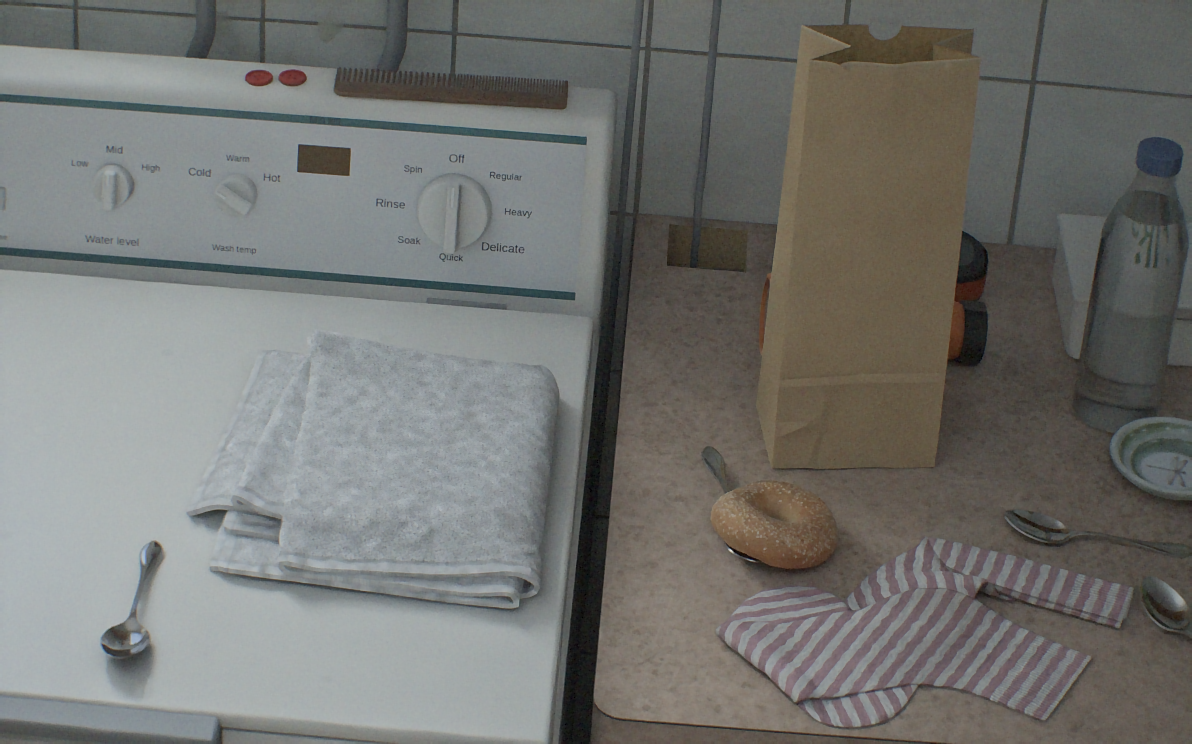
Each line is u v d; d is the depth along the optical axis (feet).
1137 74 7.875
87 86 7.521
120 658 6.295
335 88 7.535
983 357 7.710
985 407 7.527
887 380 7.156
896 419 7.218
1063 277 7.827
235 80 7.565
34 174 7.591
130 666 6.351
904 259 6.991
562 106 7.536
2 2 7.922
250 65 7.633
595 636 8.981
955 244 6.996
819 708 6.535
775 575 6.921
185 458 6.969
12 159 7.580
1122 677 6.691
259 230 7.623
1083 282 7.666
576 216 7.585
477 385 7.098
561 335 7.485
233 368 7.278
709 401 7.472
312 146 7.544
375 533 6.650
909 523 7.115
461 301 7.582
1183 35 7.804
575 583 7.083
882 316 7.060
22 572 6.583
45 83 7.521
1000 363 7.692
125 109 7.528
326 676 6.372
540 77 7.970
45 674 6.308
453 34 7.918
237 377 7.248
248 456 6.903
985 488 7.247
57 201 7.613
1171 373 7.705
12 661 6.334
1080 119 7.957
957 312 7.599
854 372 7.133
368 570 6.593
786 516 6.993
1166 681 6.688
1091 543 7.093
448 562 6.613
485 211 7.534
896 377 7.157
